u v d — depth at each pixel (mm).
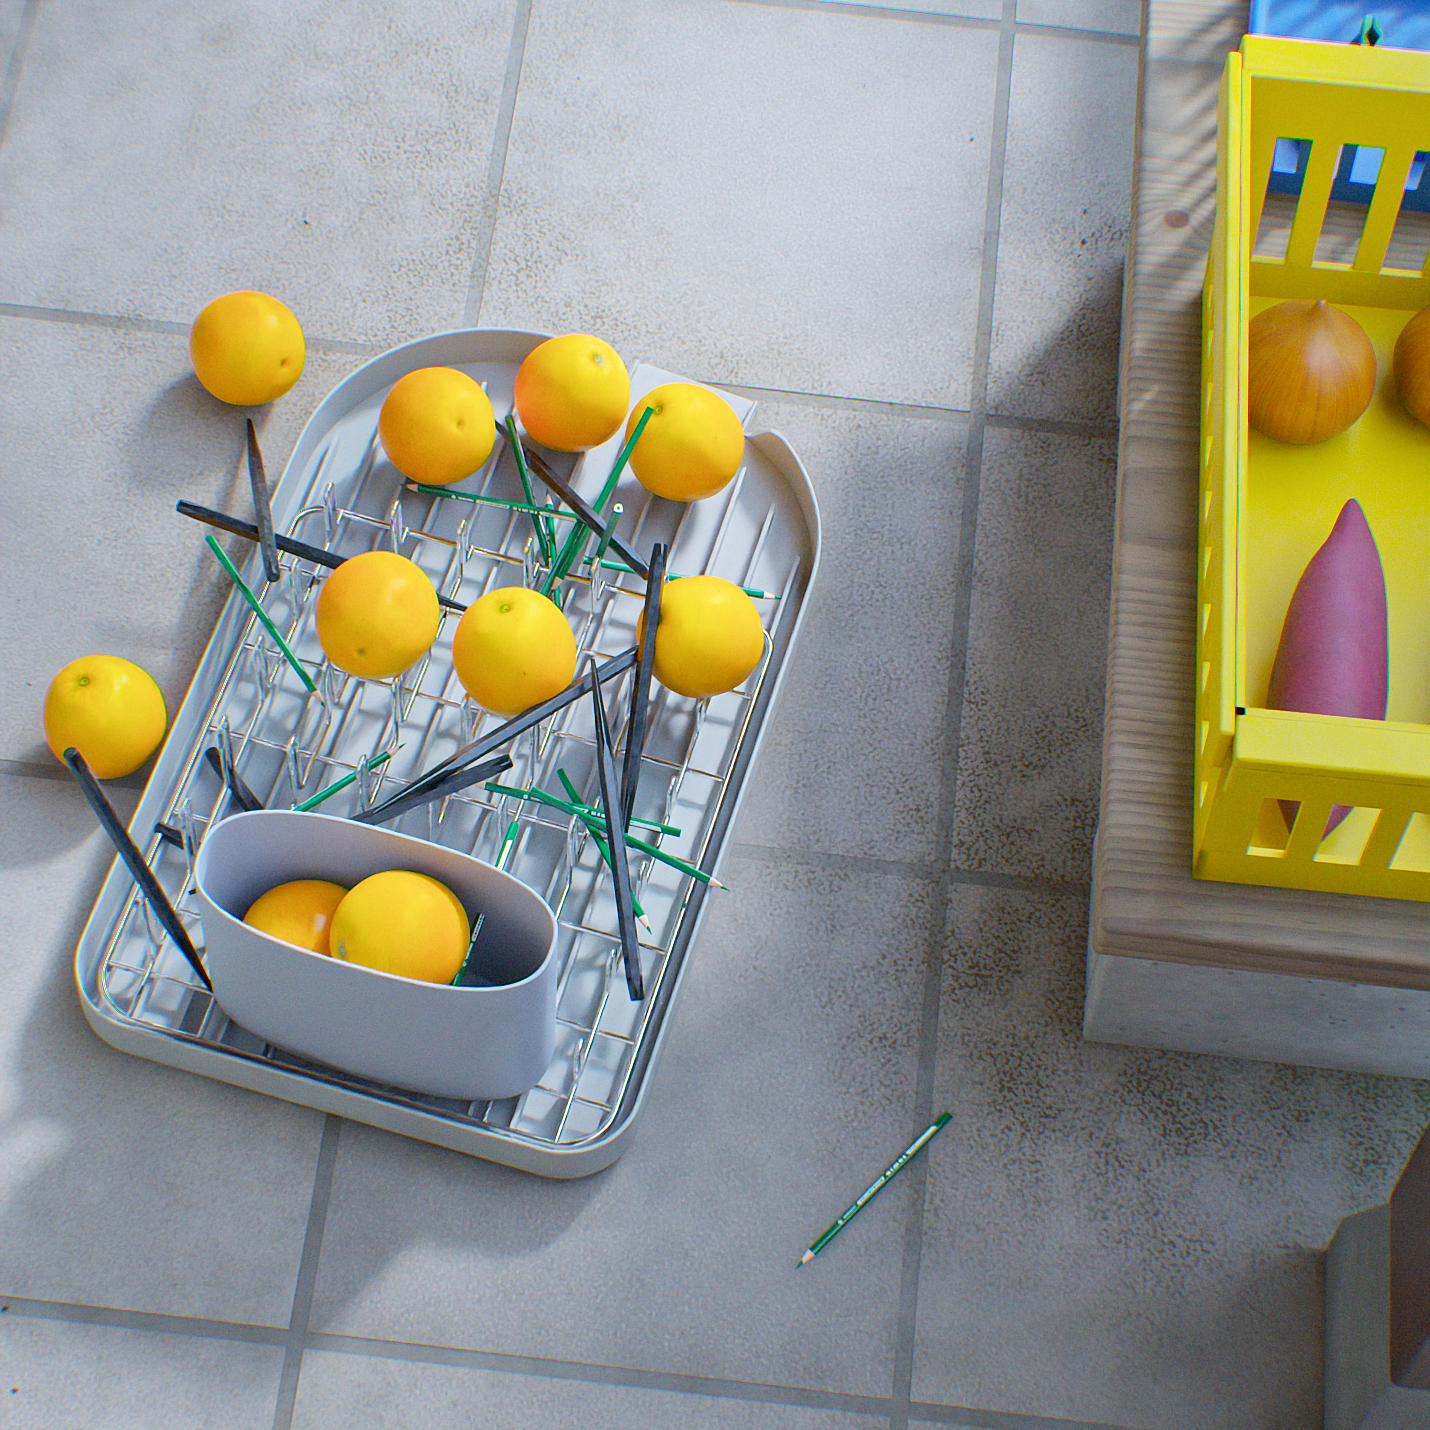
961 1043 1835
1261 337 1728
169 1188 1775
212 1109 1798
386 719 1905
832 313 2072
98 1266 1752
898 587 1978
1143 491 1748
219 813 1860
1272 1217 1794
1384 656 1659
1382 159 1858
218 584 1958
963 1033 1838
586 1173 1774
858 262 2093
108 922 1834
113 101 2130
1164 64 1890
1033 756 1926
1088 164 2139
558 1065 1806
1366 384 1730
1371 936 1628
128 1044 1789
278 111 2131
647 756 1885
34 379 2023
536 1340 1743
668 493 1944
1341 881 1628
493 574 1943
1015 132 2149
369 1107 1766
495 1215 1776
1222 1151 1812
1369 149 1861
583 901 1854
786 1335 1750
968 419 2039
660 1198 1785
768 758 1918
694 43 2173
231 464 1999
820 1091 1819
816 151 2134
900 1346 1749
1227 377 1587
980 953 1863
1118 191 2129
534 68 2157
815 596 1972
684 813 1884
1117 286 2092
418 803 1794
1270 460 1756
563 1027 1817
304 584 1946
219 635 1898
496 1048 1723
